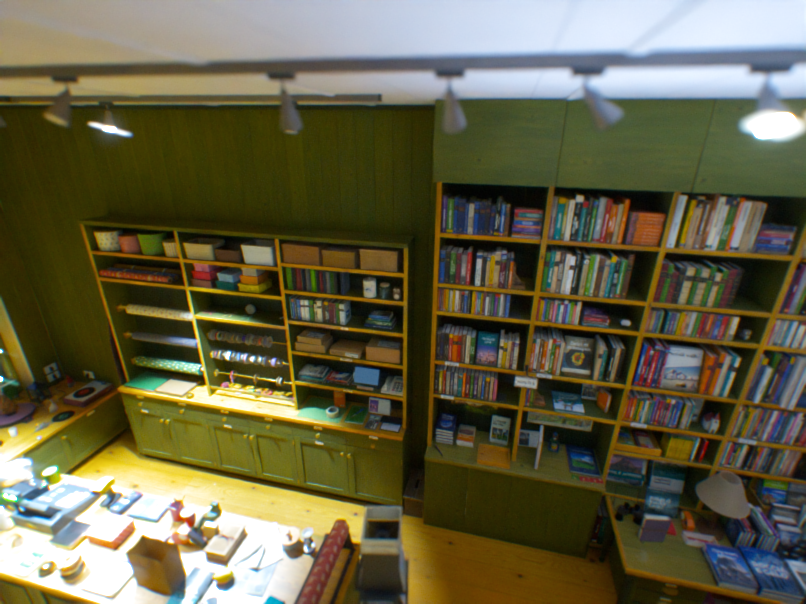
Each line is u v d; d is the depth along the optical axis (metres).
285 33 0.850
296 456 3.602
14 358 4.109
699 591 2.595
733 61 0.920
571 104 2.037
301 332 3.456
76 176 3.441
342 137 2.818
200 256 3.186
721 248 2.294
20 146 3.457
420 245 2.980
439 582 3.048
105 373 4.287
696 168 2.018
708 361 2.553
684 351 2.625
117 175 3.346
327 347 3.316
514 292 2.645
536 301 2.630
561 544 3.235
